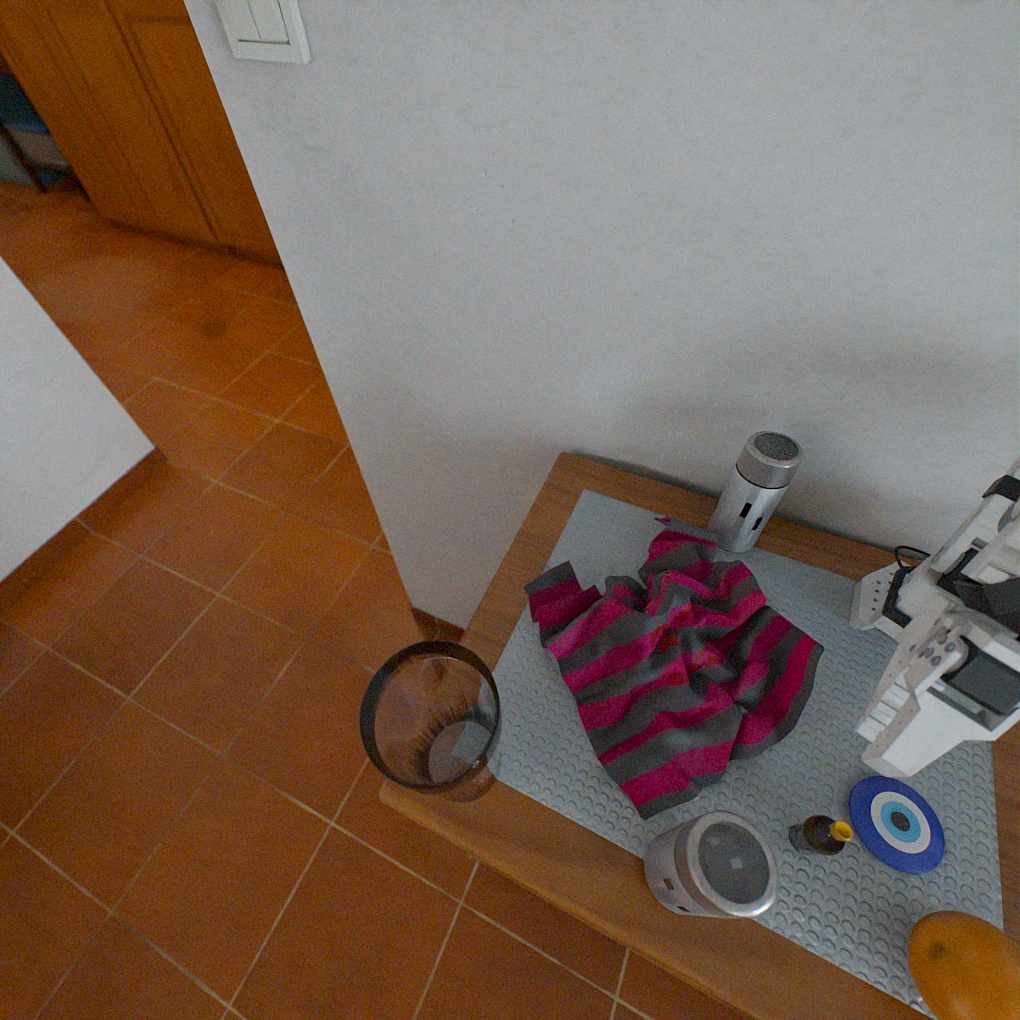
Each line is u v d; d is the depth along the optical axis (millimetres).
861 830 388
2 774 1249
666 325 484
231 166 2293
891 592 434
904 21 290
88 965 1028
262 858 1123
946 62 294
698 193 394
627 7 335
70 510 1611
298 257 625
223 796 1199
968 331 385
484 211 479
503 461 747
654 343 504
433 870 1097
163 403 2057
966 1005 297
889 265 376
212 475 1810
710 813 299
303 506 1708
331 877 1097
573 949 1011
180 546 1632
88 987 1008
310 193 549
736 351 474
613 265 464
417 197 498
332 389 801
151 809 1189
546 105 395
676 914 372
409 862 1107
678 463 604
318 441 1889
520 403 645
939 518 509
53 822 1182
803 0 300
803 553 545
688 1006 957
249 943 1038
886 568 510
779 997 344
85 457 1601
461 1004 971
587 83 374
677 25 331
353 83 445
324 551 1597
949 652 275
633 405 570
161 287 2602
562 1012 959
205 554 1610
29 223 3131
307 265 629
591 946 1013
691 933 365
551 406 625
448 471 829
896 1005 339
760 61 327
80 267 2767
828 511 561
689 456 589
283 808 1179
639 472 643
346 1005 977
